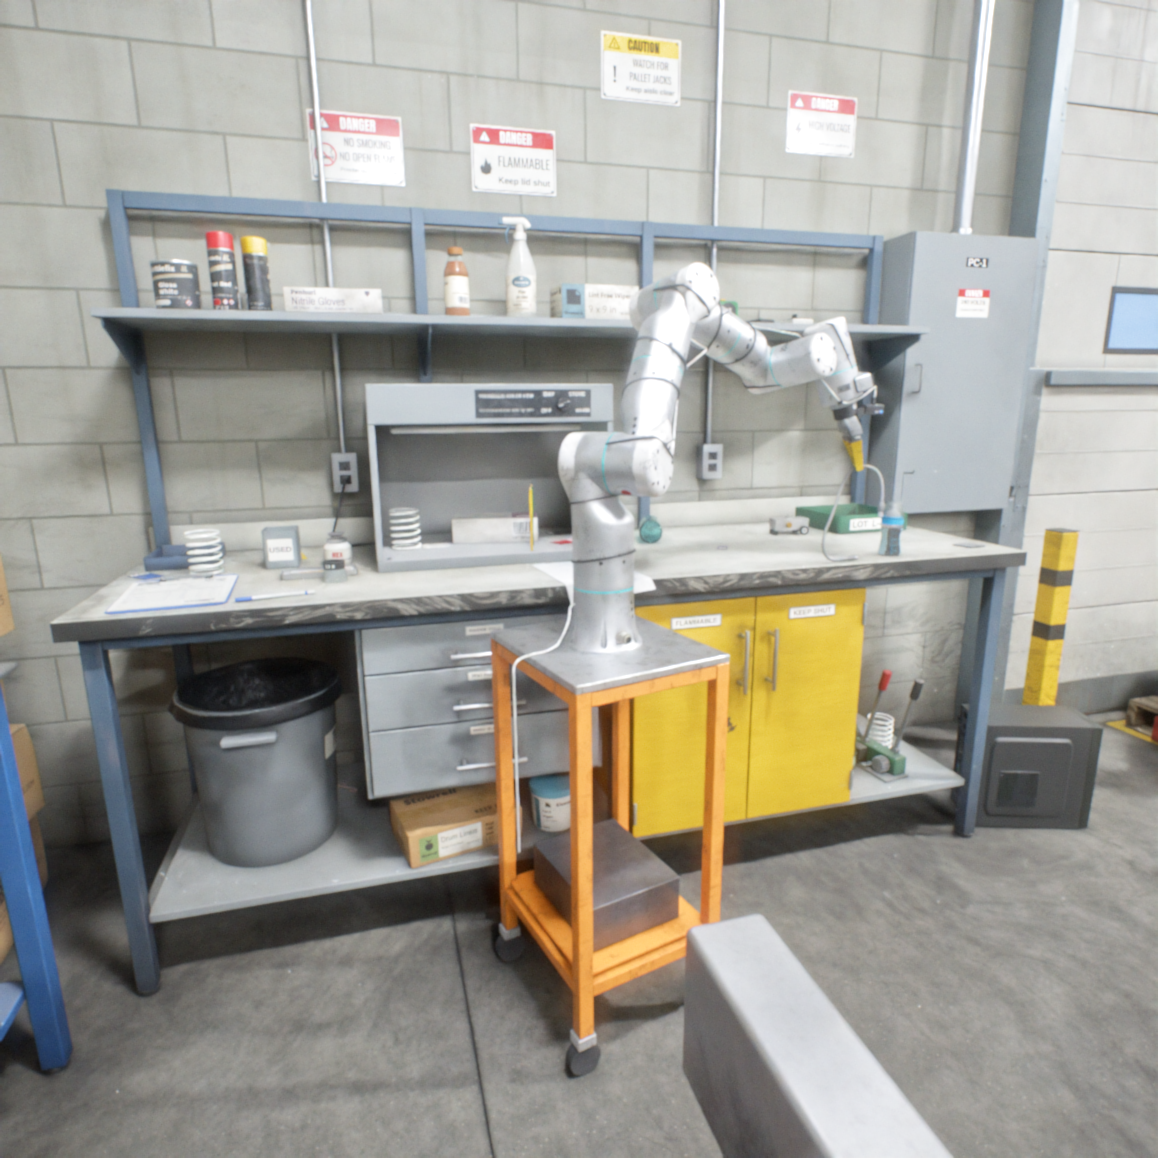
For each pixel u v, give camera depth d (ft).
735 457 8.513
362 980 5.659
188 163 6.503
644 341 4.716
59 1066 4.880
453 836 6.112
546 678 4.545
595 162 7.410
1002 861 7.056
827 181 8.098
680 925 5.164
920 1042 5.054
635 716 6.141
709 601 6.100
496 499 7.548
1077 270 8.928
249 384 7.007
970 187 8.213
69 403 6.651
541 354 7.675
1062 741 7.351
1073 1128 4.441
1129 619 10.194
